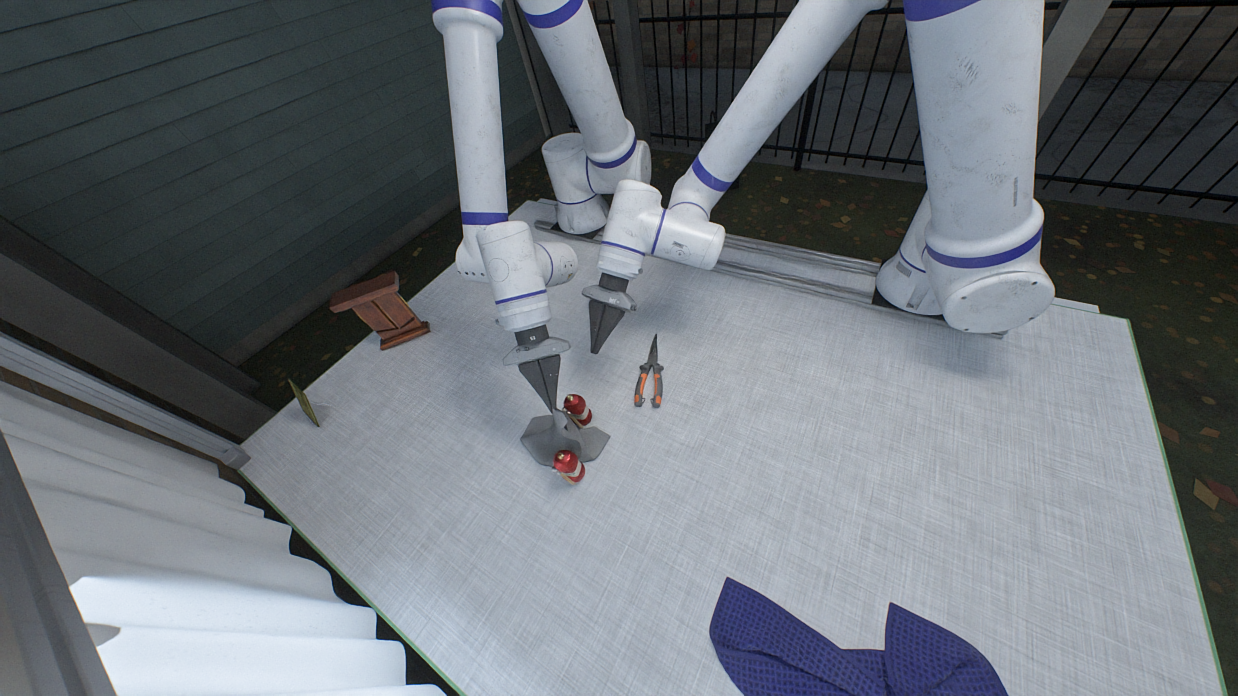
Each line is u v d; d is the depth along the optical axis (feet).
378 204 8.901
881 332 3.196
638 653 2.078
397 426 3.270
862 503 2.395
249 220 7.093
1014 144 1.722
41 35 4.832
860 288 3.540
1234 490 4.042
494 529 2.608
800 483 2.523
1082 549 2.091
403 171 9.140
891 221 7.654
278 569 2.225
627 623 2.171
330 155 7.845
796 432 2.749
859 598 2.096
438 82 9.188
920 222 2.799
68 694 0.753
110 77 5.360
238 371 6.819
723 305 3.643
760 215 8.390
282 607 1.846
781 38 2.075
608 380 3.272
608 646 2.116
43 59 4.890
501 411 3.221
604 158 3.616
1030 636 1.900
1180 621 1.853
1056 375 2.745
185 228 6.438
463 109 2.463
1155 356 5.113
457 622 2.288
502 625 2.247
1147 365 5.050
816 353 3.153
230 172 6.689
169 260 6.397
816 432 2.728
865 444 2.625
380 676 1.993
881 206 8.005
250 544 2.242
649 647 2.088
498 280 2.281
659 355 3.367
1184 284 5.767
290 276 7.903
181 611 1.460
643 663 2.048
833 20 1.908
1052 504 2.246
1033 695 1.771
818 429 2.740
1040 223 2.004
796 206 8.419
